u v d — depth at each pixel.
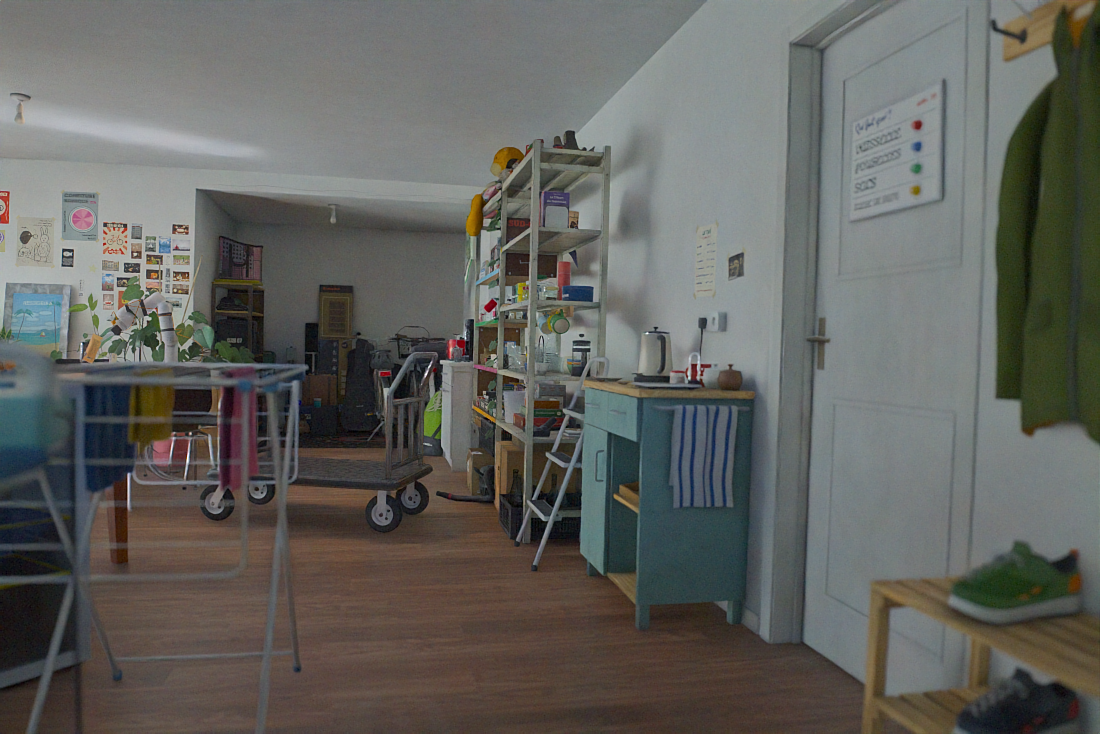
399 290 9.479
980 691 1.670
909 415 2.178
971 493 1.787
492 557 3.719
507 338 6.216
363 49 3.990
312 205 7.856
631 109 4.309
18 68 4.313
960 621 1.415
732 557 2.859
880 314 2.315
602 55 3.998
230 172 6.943
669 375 3.350
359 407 8.657
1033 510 1.621
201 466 6.089
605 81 4.392
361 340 8.141
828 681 2.383
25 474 0.879
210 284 7.681
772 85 2.758
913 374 2.165
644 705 2.199
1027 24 1.630
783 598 2.692
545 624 2.833
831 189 2.578
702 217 3.343
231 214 8.523
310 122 5.357
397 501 4.119
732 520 2.853
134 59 4.168
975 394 1.781
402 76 4.390
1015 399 1.583
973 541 1.786
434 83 4.499
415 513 4.561
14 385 1.545
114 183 6.737
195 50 4.030
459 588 3.228
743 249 2.961
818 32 2.523
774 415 2.692
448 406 6.338
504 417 5.033
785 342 2.659
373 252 9.397
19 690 2.141
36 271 6.626
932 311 2.094
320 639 2.621
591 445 3.335
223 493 4.237
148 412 1.711
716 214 3.205
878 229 2.329
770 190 2.764
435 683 2.307
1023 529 1.645
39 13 3.561
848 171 2.484
